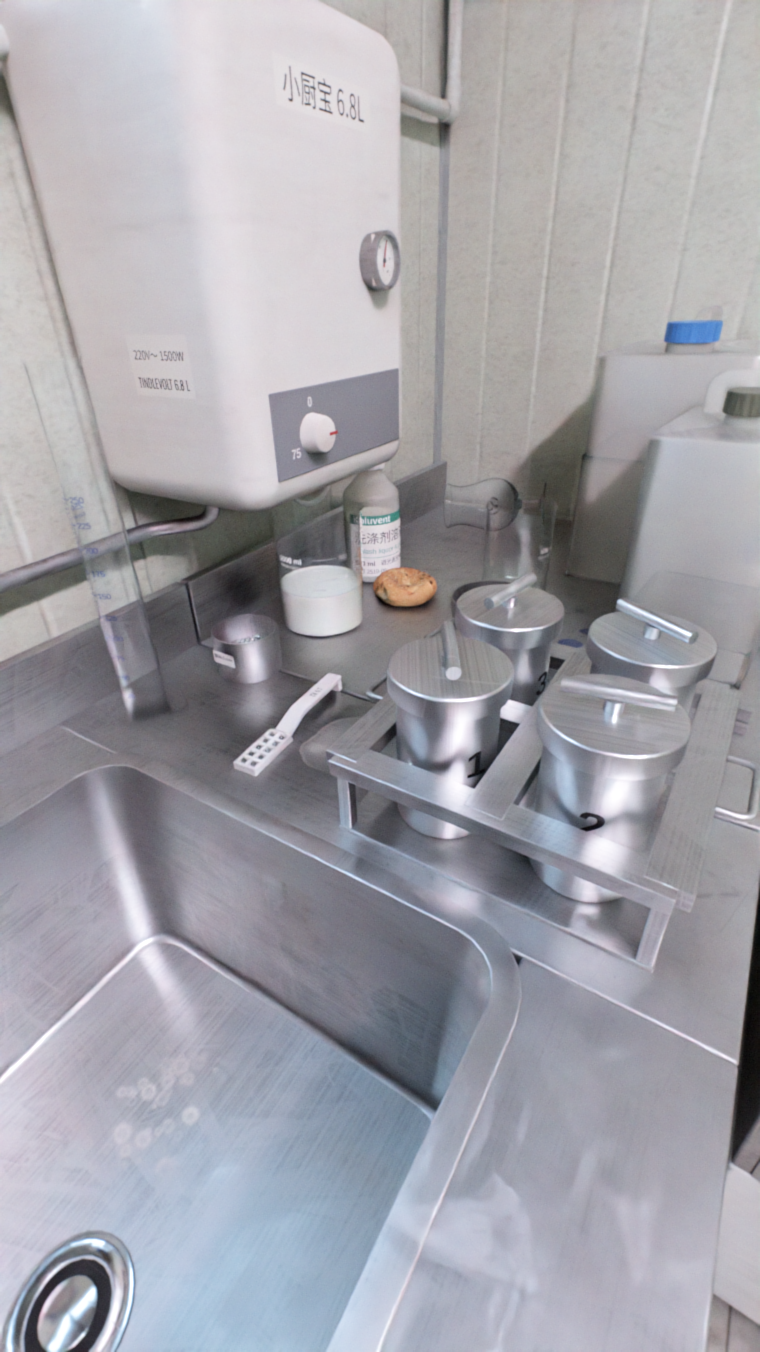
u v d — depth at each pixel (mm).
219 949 608
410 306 1002
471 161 954
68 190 467
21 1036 548
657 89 810
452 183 981
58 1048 559
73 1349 401
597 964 378
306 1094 520
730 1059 331
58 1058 551
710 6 754
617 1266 263
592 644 450
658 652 429
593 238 916
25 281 517
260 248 448
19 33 429
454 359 1105
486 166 947
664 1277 260
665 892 333
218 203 418
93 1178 476
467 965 404
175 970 619
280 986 570
